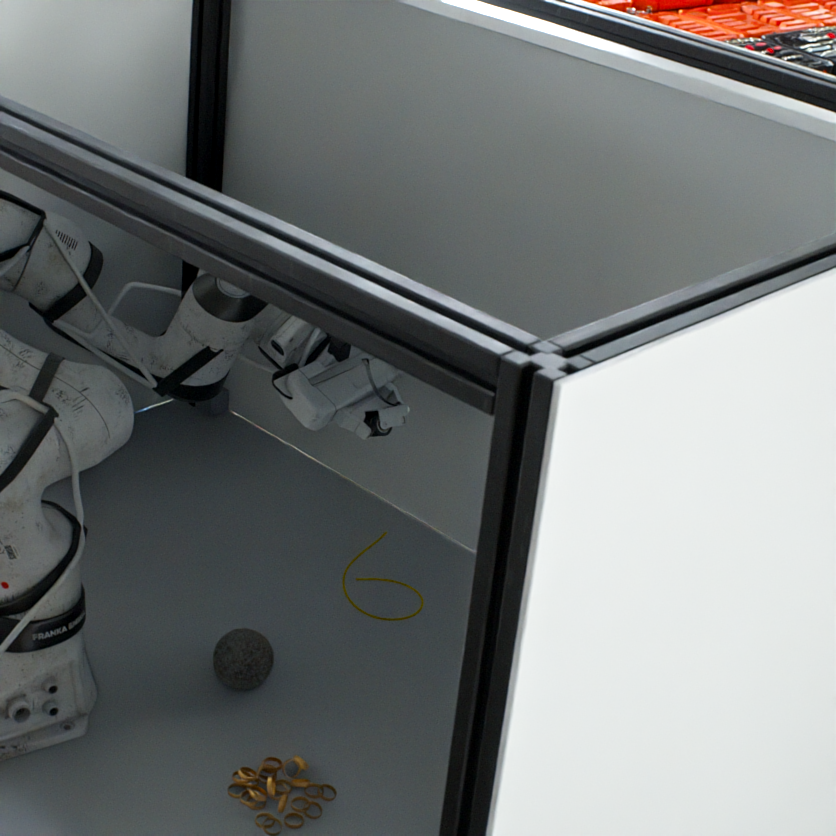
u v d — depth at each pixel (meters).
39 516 1.639
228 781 1.709
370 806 1.695
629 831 1.202
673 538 1.063
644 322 0.990
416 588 2.082
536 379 0.902
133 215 1.133
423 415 2.174
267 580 2.066
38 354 1.673
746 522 1.139
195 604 2.002
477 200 1.997
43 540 1.652
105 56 2.145
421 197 2.064
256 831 1.643
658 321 1.002
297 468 2.336
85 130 2.170
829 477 1.221
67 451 1.634
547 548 0.947
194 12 2.219
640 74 1.511
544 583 0.960
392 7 2.007
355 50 2.074
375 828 1.665
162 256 2.363
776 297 1.042
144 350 2.052
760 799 1.389
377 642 1.967
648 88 1.769
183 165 2.324
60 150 1.175
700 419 1.027
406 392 2.185
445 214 2.042
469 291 2.050
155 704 1.815
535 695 1.007
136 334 2.063
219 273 1.079
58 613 1.710
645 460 0.994
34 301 1.950
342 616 2.010
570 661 1.023
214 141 2.304
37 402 1.608
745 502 1.125
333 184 2.174
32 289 1.925
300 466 2.342
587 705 1.065
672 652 1.132
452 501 2.180
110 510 2.182
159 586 2.030
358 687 1.881
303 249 1.050
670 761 1.206
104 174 1.143
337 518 2.221
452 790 1.055
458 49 1.950
